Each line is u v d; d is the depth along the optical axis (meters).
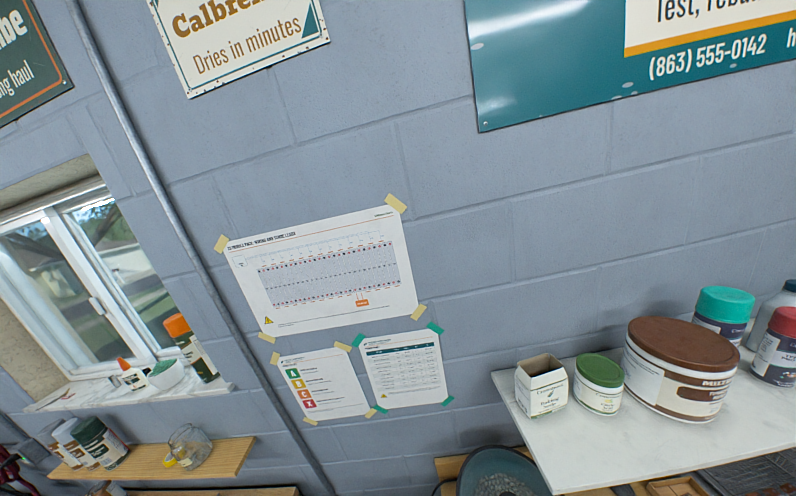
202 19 0.324
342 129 0.373
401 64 0.341
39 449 0.737
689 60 0.319
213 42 0.334
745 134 0.353
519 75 0.336
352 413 0.597
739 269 0.433
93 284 0.619
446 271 0.452
